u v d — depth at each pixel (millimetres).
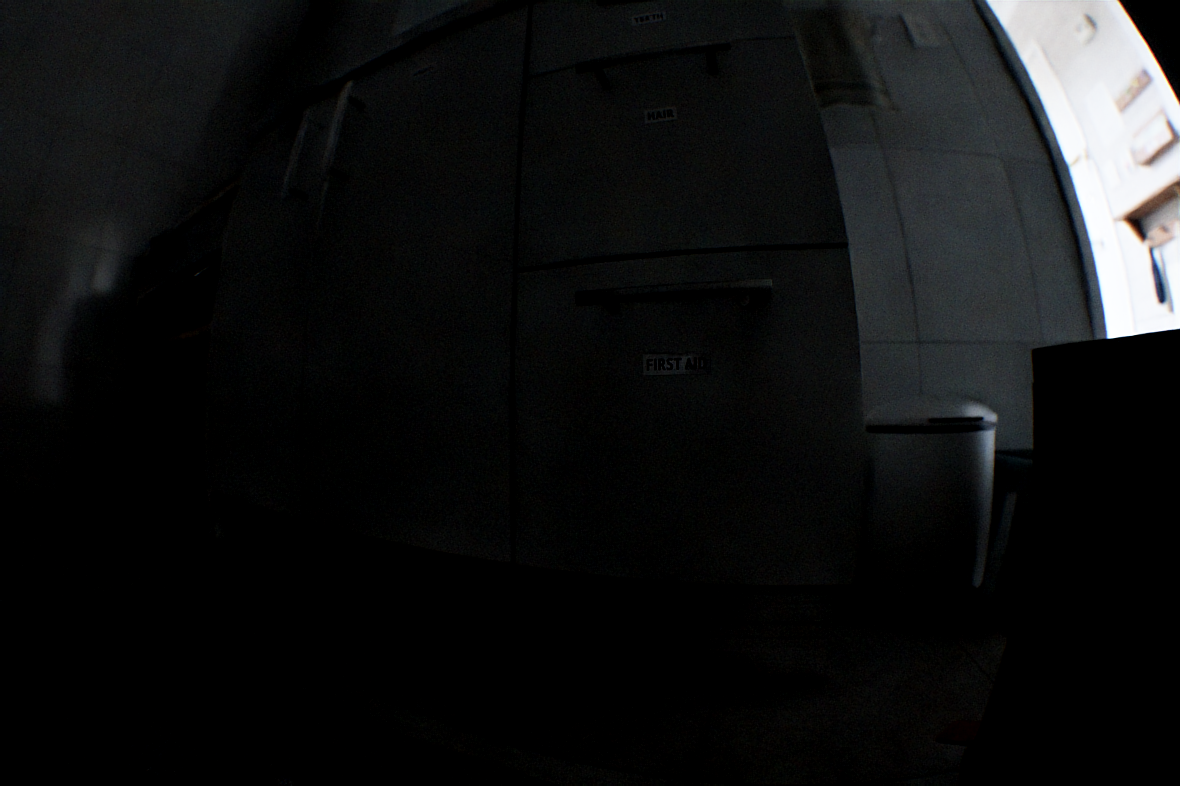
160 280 926
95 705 175
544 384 403
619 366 380
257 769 197
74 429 838
